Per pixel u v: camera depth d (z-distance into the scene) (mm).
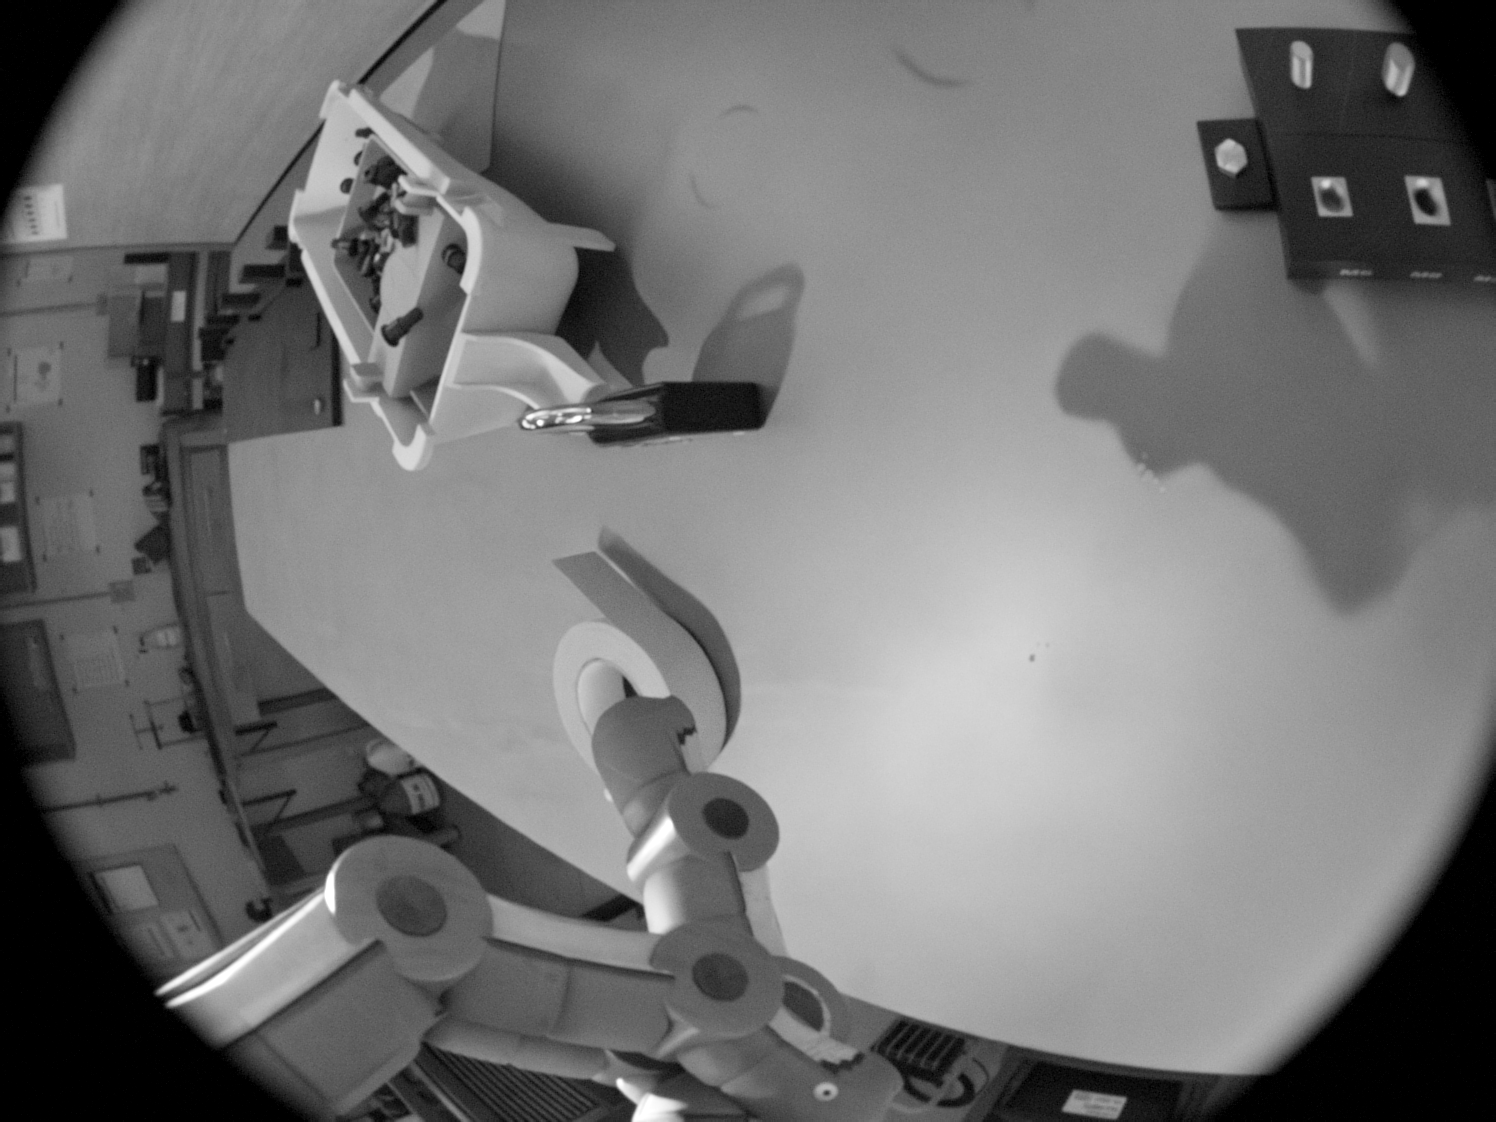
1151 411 166
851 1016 1370
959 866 209
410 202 235
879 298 213
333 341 484
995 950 200
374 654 494
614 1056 69
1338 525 135
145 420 2004
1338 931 122
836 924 242
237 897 2091
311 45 391
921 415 208
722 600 262
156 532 1902
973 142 188
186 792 2016
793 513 239
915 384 208
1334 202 117
